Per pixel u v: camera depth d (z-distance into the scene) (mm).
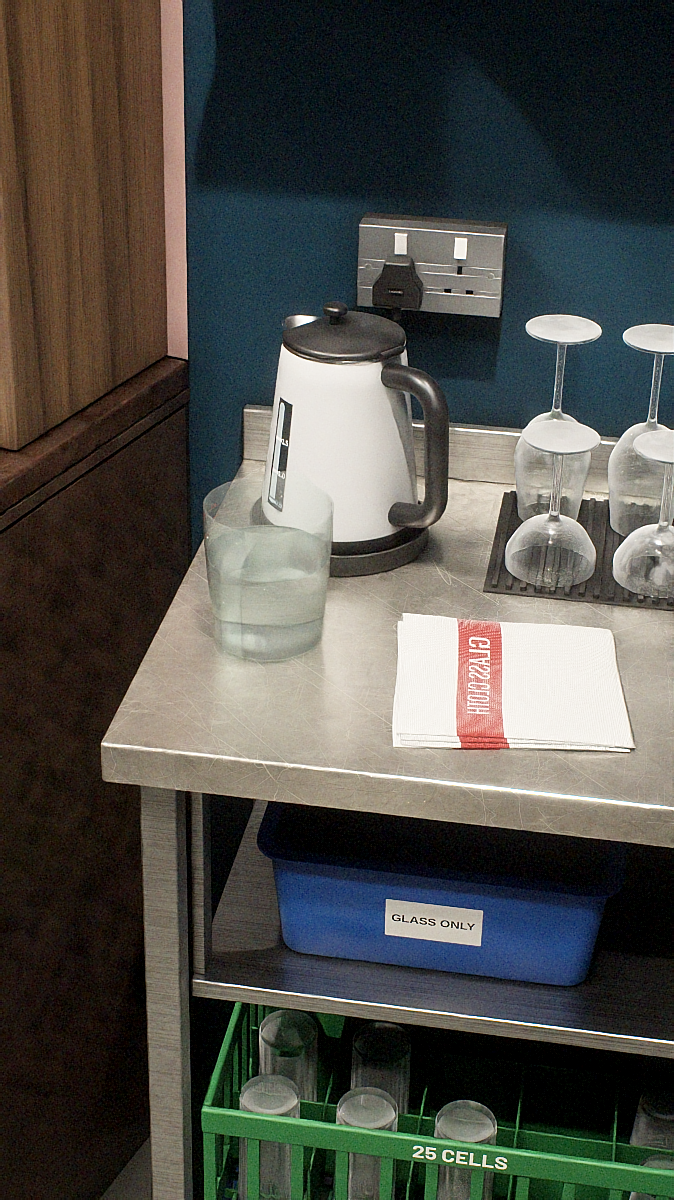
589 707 1657
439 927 1781
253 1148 1848
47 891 2066
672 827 1550
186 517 2156
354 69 1898
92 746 2081
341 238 1984
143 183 1951
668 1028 1757
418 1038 2137
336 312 1825
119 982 2281
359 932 1802
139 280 1989
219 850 2390
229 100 1934
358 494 1842
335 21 1879
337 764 1584
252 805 2349
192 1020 2506
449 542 1936
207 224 2000
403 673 1697
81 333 1911
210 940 1812
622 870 1748
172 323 2063
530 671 1708
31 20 1712
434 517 1827
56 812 2043
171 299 2050
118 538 2026
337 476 1833
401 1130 1944
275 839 1788
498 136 1907
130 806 2198
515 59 1869
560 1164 1792
